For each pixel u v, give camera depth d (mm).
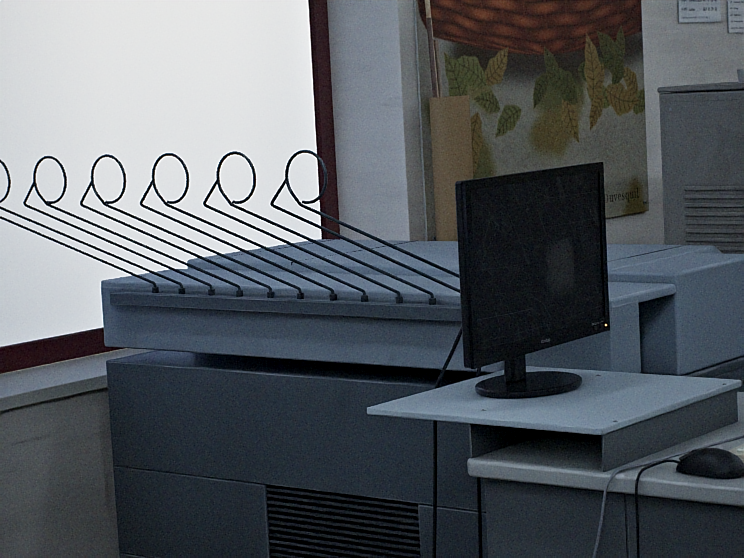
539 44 5585
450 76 5235
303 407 3815
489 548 2970
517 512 2927
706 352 3612
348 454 3754
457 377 3680
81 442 4188
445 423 3592
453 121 5032
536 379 3163
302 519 3859
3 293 4342
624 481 2765
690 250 3912
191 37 4810
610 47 5903
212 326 3948
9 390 4068
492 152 5407
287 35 5104
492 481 2950
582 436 3076
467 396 3110
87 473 4205
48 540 4119
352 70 5175
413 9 5108
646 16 6091
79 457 4184
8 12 4332
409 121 5107
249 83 4988
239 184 4967
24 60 4373
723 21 6505
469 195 2929
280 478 3878
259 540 3937
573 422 2834
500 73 5428
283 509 3889
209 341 3959
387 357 3662
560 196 3158
